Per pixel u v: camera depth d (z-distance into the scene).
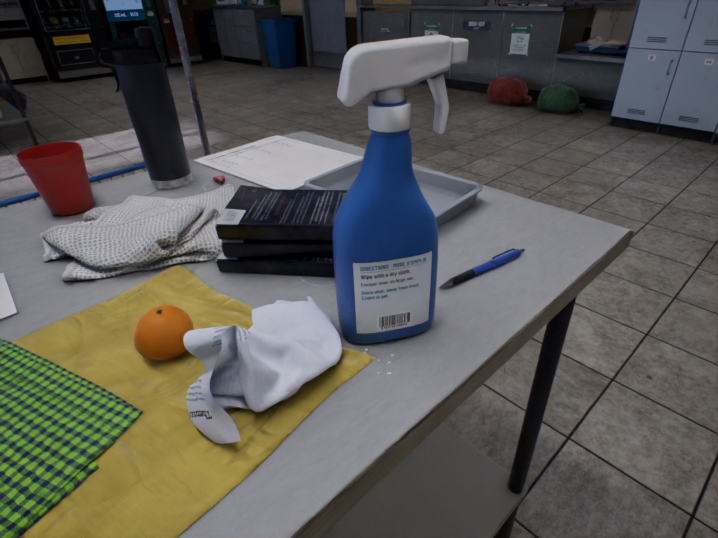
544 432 1.333
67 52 6.768
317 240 0.511
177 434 0.346
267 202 0.554
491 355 0.412
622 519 1.113
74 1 6.911
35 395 0.379
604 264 0.566
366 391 0.379
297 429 0.348
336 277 0.400
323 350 0.395
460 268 0.537
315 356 0.365
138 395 0.381
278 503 0.298
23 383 0.392
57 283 0.534
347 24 6.545
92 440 0.339
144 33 0.667
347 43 6.694
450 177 0.709
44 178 0.651
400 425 0.349
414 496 0.928
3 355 0.423
